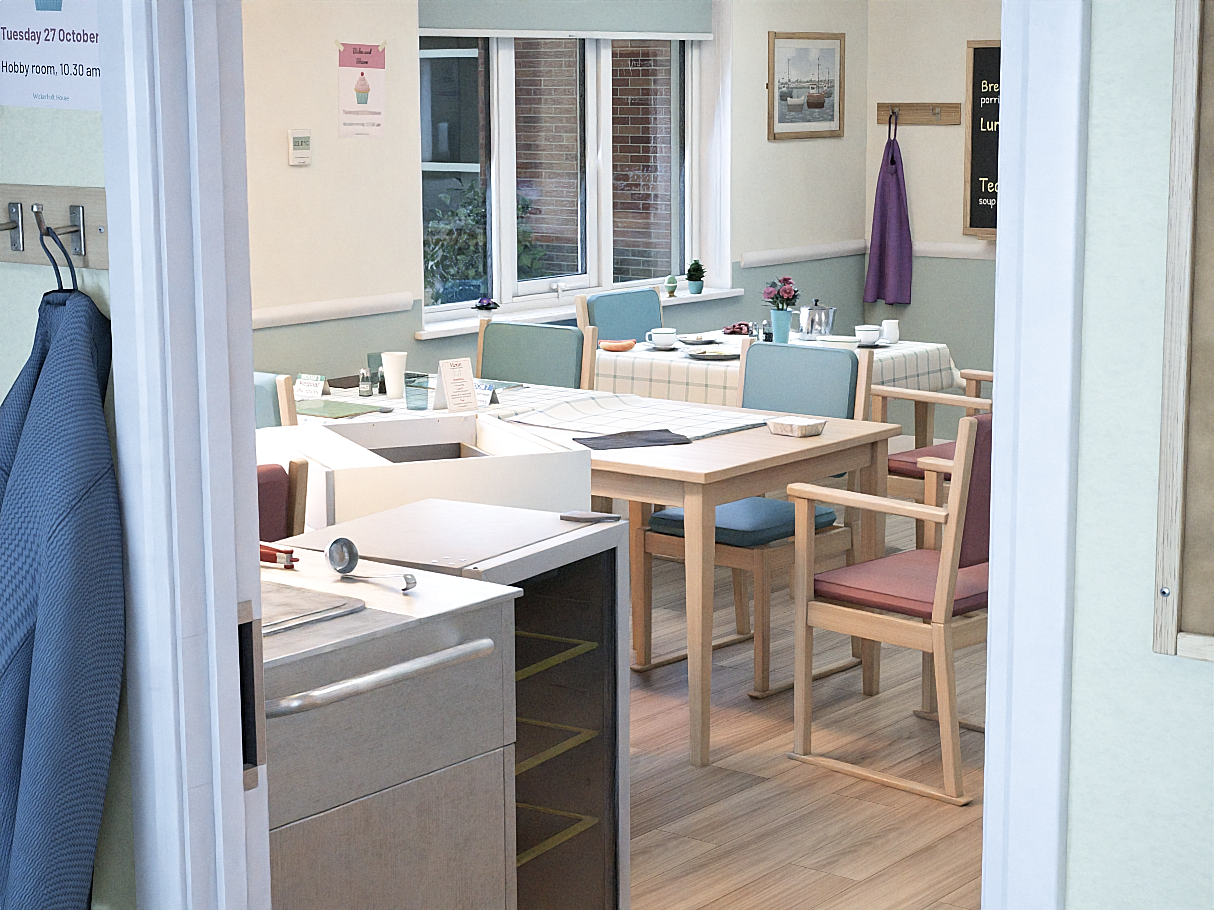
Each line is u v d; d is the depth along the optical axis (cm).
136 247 240.5
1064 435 173.7
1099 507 174.6
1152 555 172.3
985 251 919.8
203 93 240.2
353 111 707.7
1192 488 168.0
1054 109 170.5
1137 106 168.1
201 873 253.0
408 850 321.0
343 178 707.3
